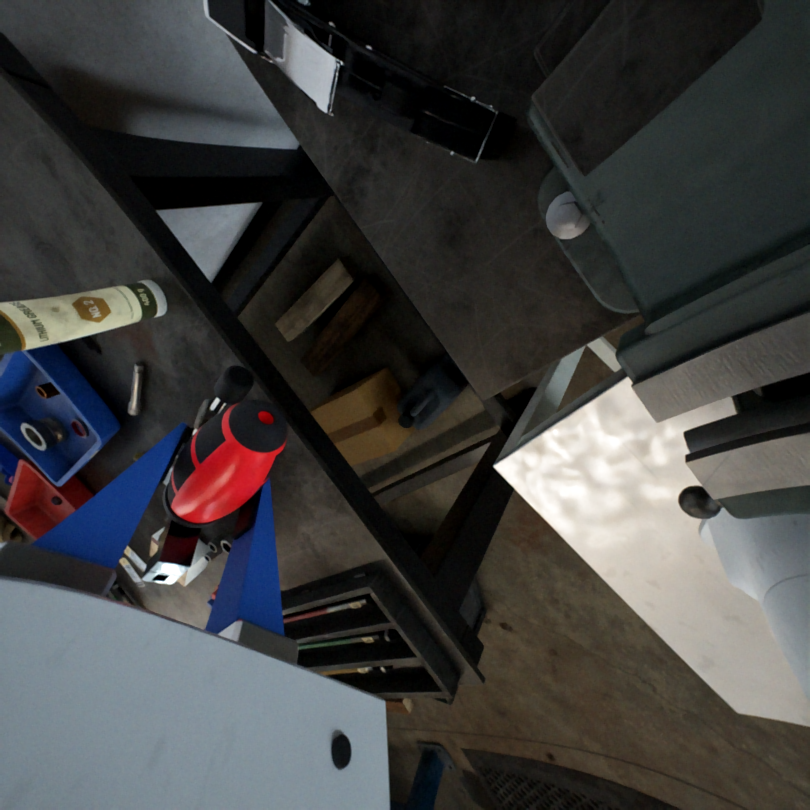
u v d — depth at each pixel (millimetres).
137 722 93
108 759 89
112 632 97
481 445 1402
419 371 1595
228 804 98
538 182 374
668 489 489
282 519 784
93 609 97
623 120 254
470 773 2558
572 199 350
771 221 222
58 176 673
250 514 179
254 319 1895
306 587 842
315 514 730
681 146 246
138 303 645
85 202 672
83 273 755
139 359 788
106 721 90
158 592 1237
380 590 689
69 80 827
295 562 823
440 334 477
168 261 654
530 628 1870
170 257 675
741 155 236
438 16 364
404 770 2946
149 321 725
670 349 228
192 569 943
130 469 148
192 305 657
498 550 1774
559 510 567
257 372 687
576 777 2095
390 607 688
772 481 229
